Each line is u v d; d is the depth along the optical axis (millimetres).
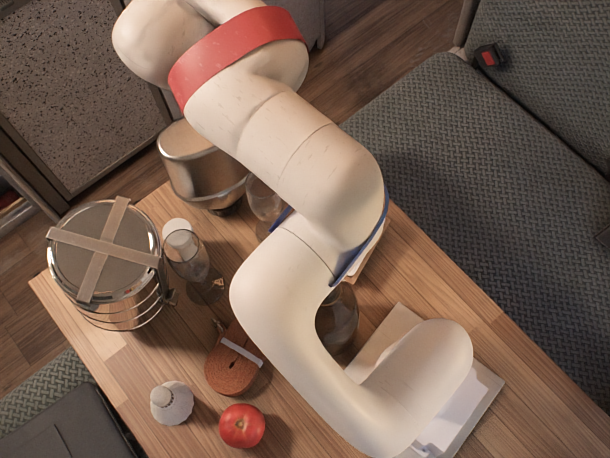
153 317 954
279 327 576
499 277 1306
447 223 1365
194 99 562
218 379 947
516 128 1445
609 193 1375
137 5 578
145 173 2077
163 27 573
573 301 1285
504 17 1418
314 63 2223
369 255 1003
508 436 925
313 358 595
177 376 976
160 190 1102
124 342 1000
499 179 1398
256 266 584
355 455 922
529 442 921
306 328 591
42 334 1878
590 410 935
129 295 795
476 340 981
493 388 938
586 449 914
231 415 896
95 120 1819
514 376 958
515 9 1381
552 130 1508
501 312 997
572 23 1289
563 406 939
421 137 1449
